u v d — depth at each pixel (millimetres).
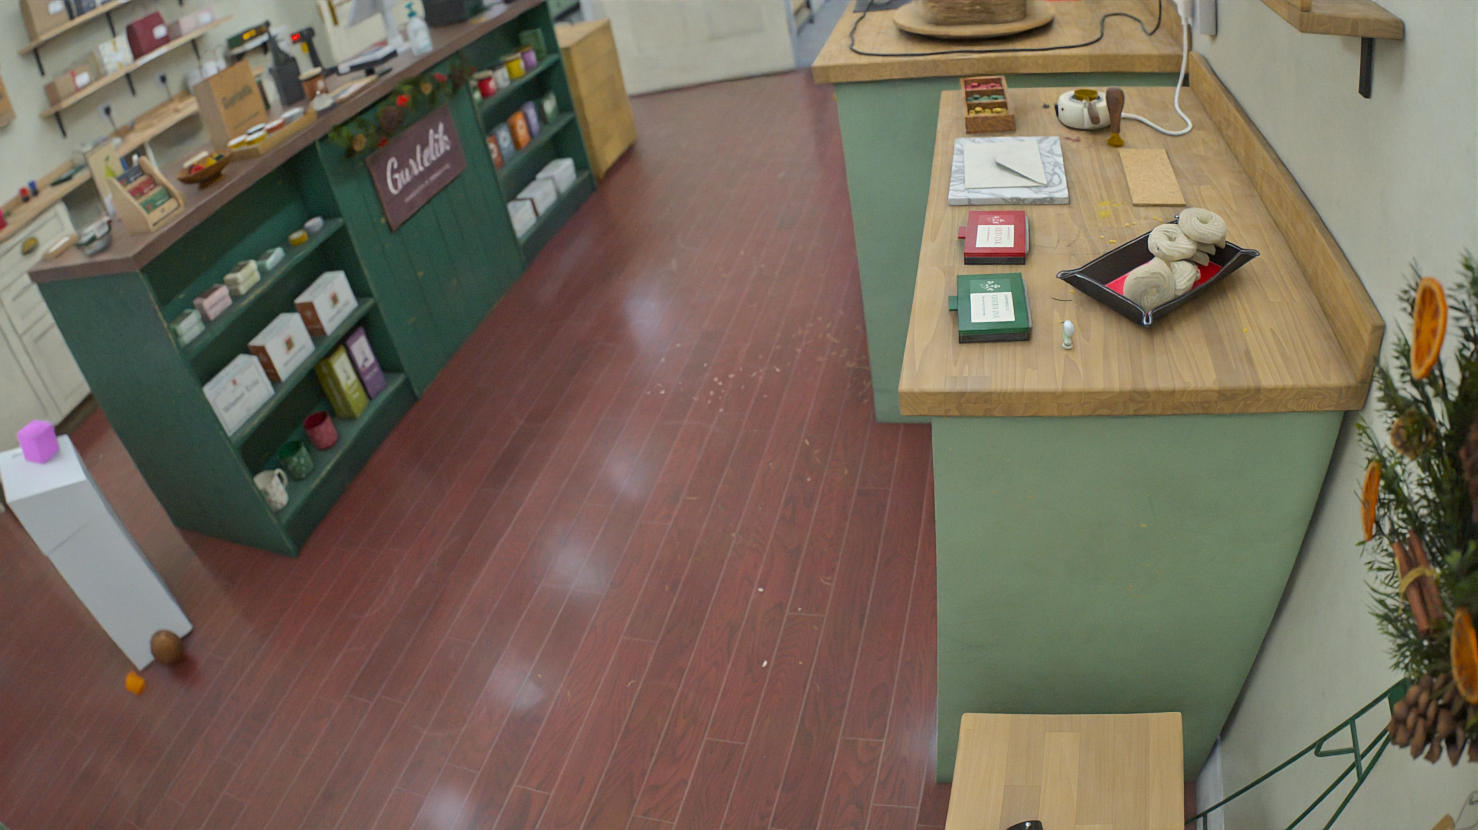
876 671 1501
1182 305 847
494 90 3039
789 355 2426
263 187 2125
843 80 1638
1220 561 859
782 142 3833
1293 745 759
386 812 1371
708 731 1457
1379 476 467
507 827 1328
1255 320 795
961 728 900
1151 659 978
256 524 2017
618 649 1660
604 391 2448
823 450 2063
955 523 930
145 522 2278
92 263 1620
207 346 1941
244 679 1694
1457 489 417
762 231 3111
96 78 3119
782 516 1902
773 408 2238
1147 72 1462
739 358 2461
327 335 2242
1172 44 1453
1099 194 1092
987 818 789
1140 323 828
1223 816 965
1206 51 1290
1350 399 686
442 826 1338
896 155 1716
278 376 2070
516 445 2307
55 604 1980
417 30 2559
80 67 2922
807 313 2592
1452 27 448
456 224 2791
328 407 2379
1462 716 325
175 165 2226
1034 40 1574
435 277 2684
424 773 1446
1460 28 436
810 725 1429
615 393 2430
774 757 1385
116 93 3336
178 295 1848
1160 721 827
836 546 1793
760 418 2214
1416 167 553
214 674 1713
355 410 2358
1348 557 699
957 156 1244
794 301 2664
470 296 2871
